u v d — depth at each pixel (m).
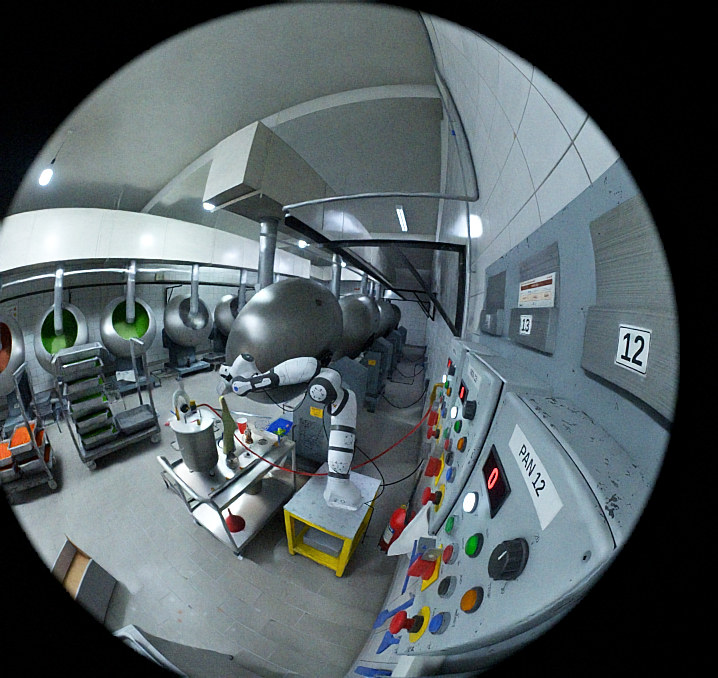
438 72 0.355
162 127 0.888
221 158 1.188
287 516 0.930
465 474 0.262
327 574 0.912
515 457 0.127
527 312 0.270
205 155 1.651
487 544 0.105
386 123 1.309
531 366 0.269
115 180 1.347
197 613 0.409
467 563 0.115
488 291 0.553
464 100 0.328
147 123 0.702
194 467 0.938
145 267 3.839
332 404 0.889
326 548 0.963
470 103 0.295
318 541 0.997
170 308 3.537
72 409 1.052
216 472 1.067
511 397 0.172
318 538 1.020
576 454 0.065
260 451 1.341
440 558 0.182
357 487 1.019
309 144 1.800
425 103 0.773
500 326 0.435
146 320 3.332
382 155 1.918
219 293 6.319
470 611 0.052
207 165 1.719
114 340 2.352
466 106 0.347
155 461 1.628
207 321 4.629
